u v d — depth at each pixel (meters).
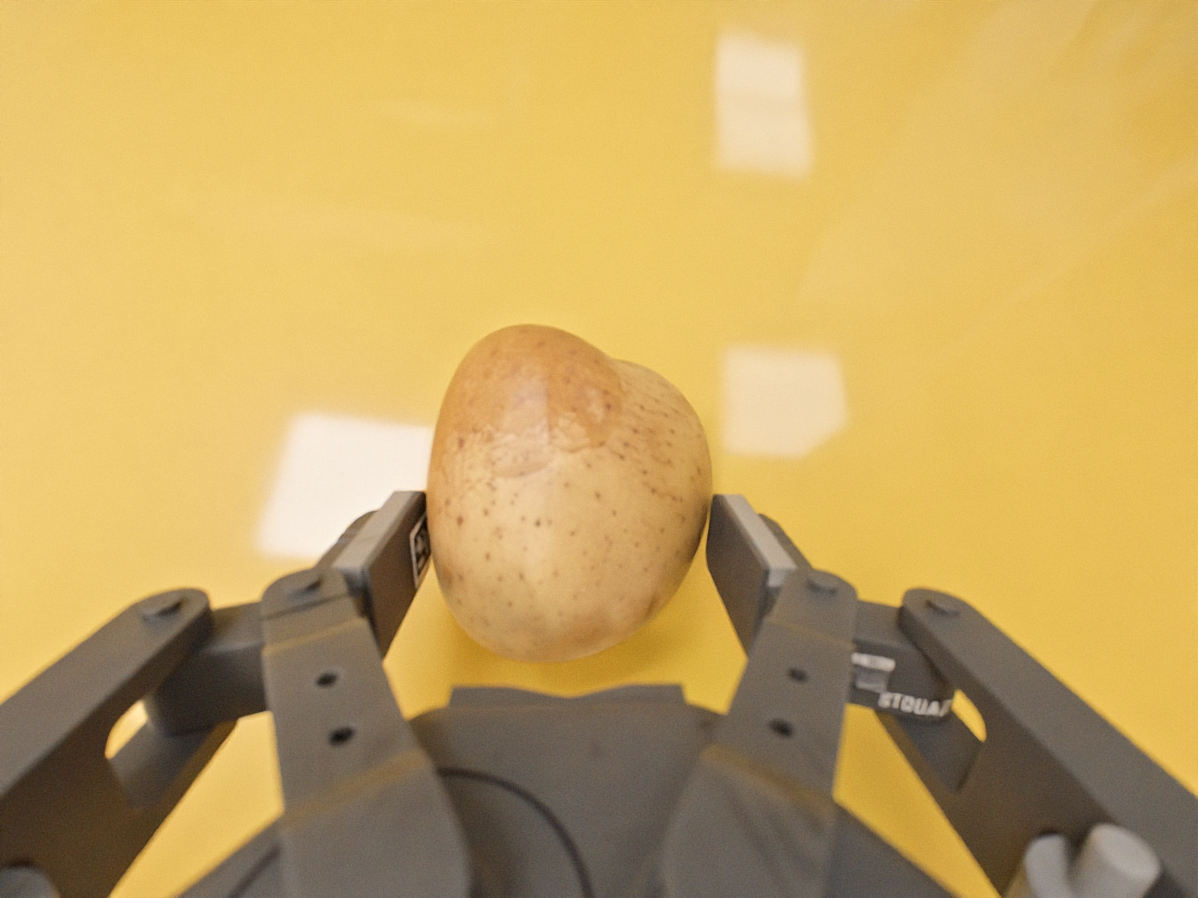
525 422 0.108
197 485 0.154
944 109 0.266
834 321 0.204
